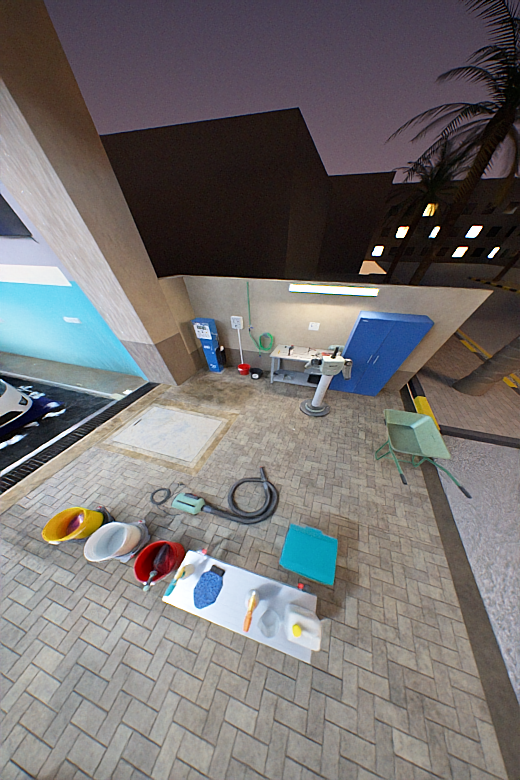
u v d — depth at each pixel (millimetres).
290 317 3325
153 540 1923
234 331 3889
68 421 3181
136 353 3478
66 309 3159
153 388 4312
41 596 1612
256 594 1253
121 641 1432
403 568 1771
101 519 1928
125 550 1664
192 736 1157
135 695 1261
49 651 1395
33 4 1334
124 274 2404
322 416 3349
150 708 1227
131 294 2559
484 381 3406
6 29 1276
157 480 2413
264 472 2471
